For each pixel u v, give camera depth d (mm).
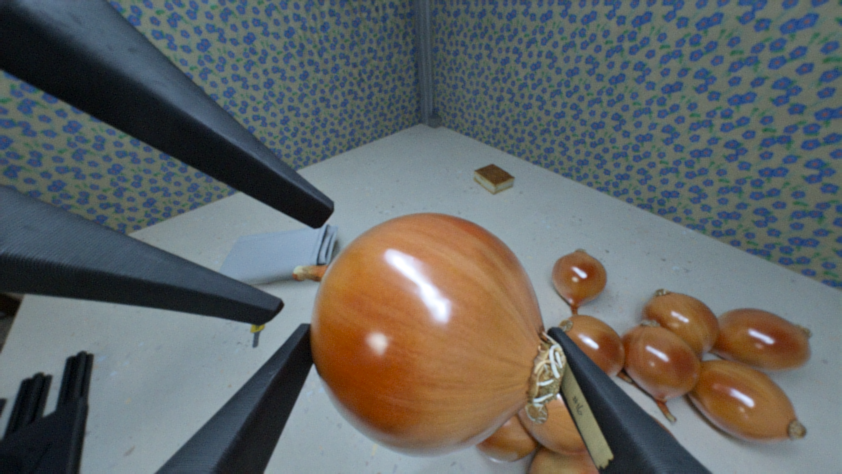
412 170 784
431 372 60
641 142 542
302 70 696
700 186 504
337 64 741
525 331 70
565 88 605
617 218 584
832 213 402
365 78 809
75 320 479
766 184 439
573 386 75
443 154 843
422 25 797
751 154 436
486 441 271
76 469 324
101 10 66
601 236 548
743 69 402
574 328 344
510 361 66
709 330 333
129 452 334
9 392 396
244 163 78
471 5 687
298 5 624
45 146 503
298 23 641
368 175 778
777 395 273
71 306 502
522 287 76
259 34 608
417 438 63
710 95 440
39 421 343
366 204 677
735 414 279
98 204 587
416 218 85
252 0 573
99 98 68
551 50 591
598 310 432
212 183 701
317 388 373
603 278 399
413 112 985
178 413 362
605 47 515
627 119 542
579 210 611
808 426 314
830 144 375
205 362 410
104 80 64
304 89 721
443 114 967
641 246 523
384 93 873
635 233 549
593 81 557
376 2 722
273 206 91
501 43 672
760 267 473
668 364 305
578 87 584
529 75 655
